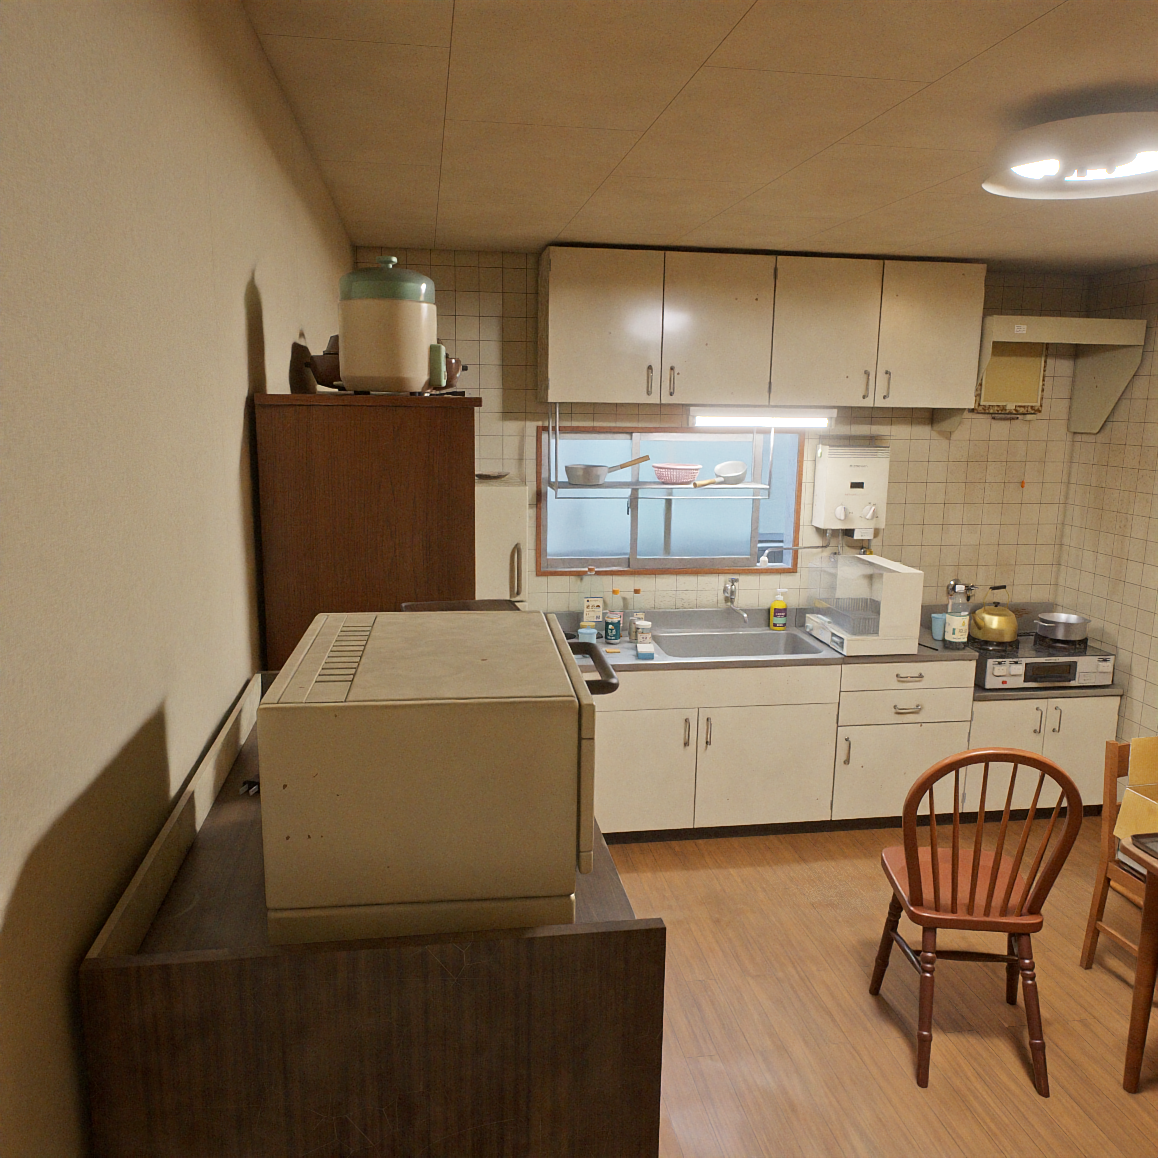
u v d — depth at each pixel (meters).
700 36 1.633
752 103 1.996
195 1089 0.744
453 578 1.607
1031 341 4.076
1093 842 4.236
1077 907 3.685
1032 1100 2.658
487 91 1.944
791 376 4.016
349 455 1.543
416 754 0.786
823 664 4.076
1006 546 4.719
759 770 4.122
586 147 2.366
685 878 3.861
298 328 2.154
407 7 1.530
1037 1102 2.650
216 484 1.276
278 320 1.854
